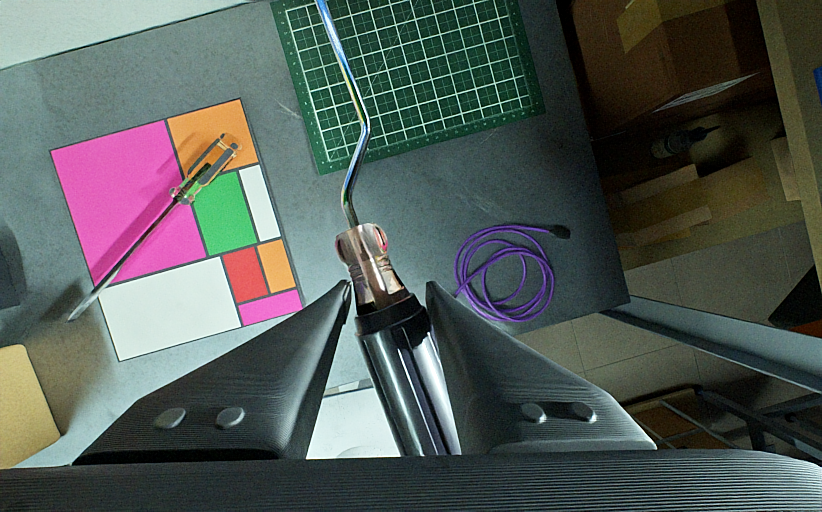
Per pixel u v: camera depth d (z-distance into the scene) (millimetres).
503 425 56
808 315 1226
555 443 53
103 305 383
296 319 92
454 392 77
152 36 376
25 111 376
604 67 465
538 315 400
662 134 709
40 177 380
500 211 394
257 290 387
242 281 386
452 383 80
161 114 380
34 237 382
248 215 383
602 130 507
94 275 381
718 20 364
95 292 366
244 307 387
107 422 393
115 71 377
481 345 81
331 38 134
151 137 377
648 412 1261
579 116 392
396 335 110
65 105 377
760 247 1327
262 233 384
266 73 381
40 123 377
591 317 1322
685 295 1327
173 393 59
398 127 384
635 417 1254
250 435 51
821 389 245
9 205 380
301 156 386
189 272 384
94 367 390
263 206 383
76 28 360
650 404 1280
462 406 69
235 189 381
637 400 1341
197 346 392
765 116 712
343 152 383
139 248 369
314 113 381
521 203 394
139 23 376
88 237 380
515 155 392
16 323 386
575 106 391
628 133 641
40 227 382
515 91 385
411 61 381
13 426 353
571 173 394
